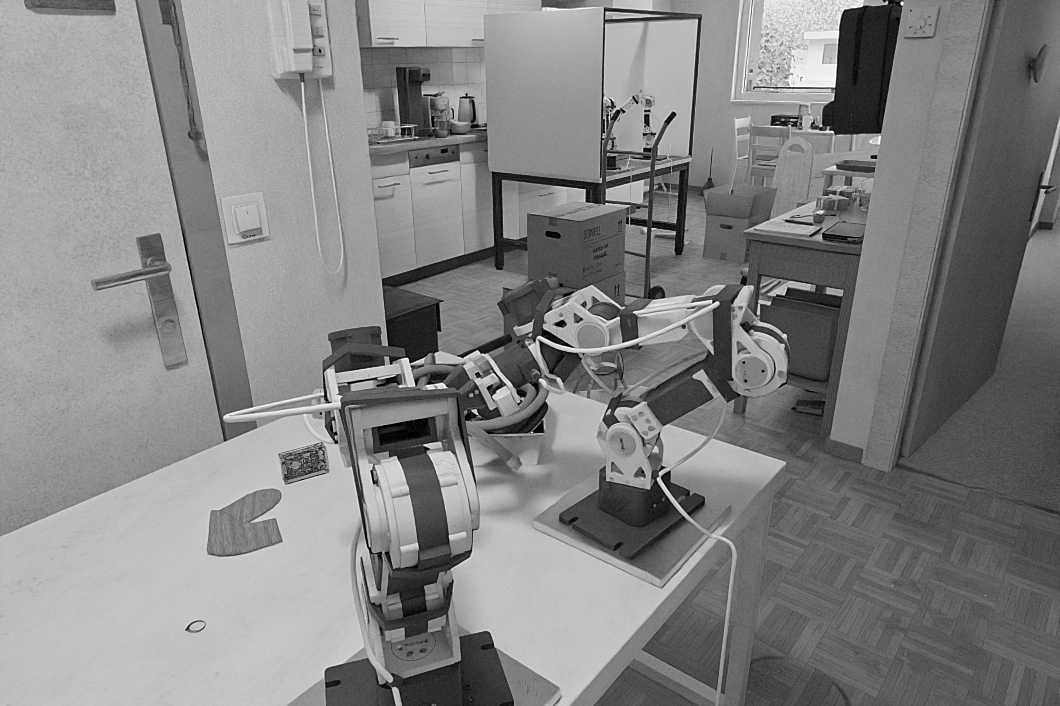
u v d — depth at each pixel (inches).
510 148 181.33
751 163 251.49
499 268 197.78
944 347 100.51
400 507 19.09
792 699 64.75
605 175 154.19
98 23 43.08
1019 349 140.02
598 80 159.66
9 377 43.83
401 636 25.89
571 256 134.30
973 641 70.82
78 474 48.31
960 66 80.10
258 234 53.95
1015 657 68.87
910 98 84.48
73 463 47.90
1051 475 98.31
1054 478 97.61
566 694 29.47
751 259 106.89
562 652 31.56
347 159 58.81
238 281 53.89
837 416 102.12
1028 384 125.26
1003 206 102.42
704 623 73.57
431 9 182.08
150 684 30.24
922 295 89.78
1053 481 96.93
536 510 41.50
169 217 48.98
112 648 32.14
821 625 73.09
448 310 166.63
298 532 39.88
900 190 88.13
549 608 34.09
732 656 51.86
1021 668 67.64
